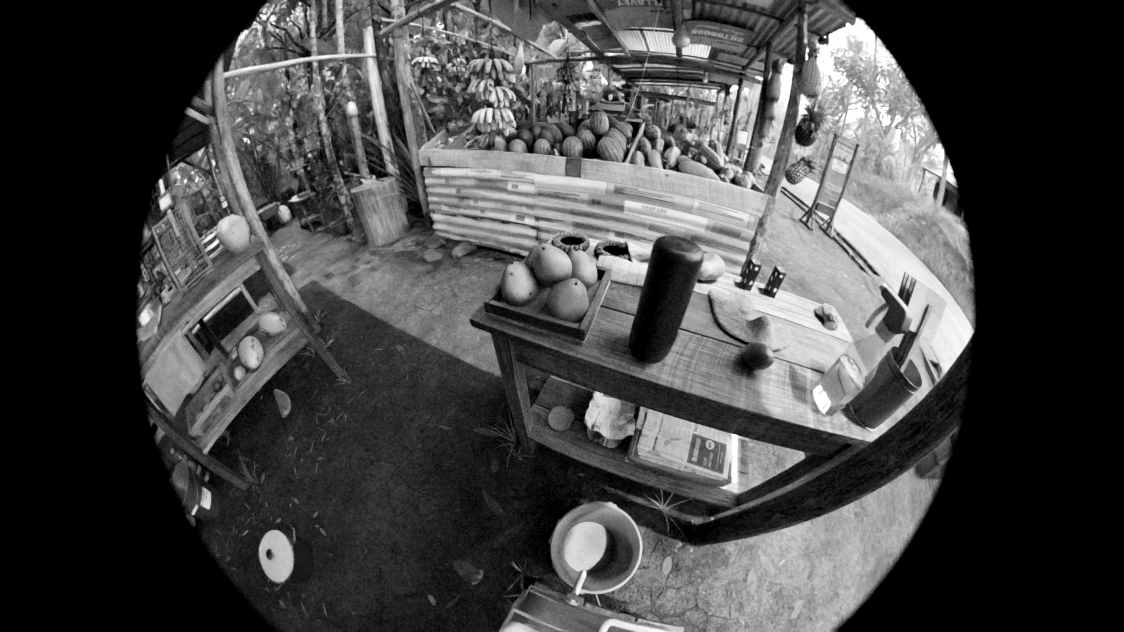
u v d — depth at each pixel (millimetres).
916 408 138
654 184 1484
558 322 431
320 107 1722
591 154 1701
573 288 421
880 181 6613
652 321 352
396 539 675
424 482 859
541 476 908
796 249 2527
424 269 2035
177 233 348
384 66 1918
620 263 607
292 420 961
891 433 172
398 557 626
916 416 132
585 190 1692
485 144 1884
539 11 1431
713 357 414
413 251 2288
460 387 1211
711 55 1998
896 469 141
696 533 650
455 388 1205
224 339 1342
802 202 4700
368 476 840
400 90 1643
